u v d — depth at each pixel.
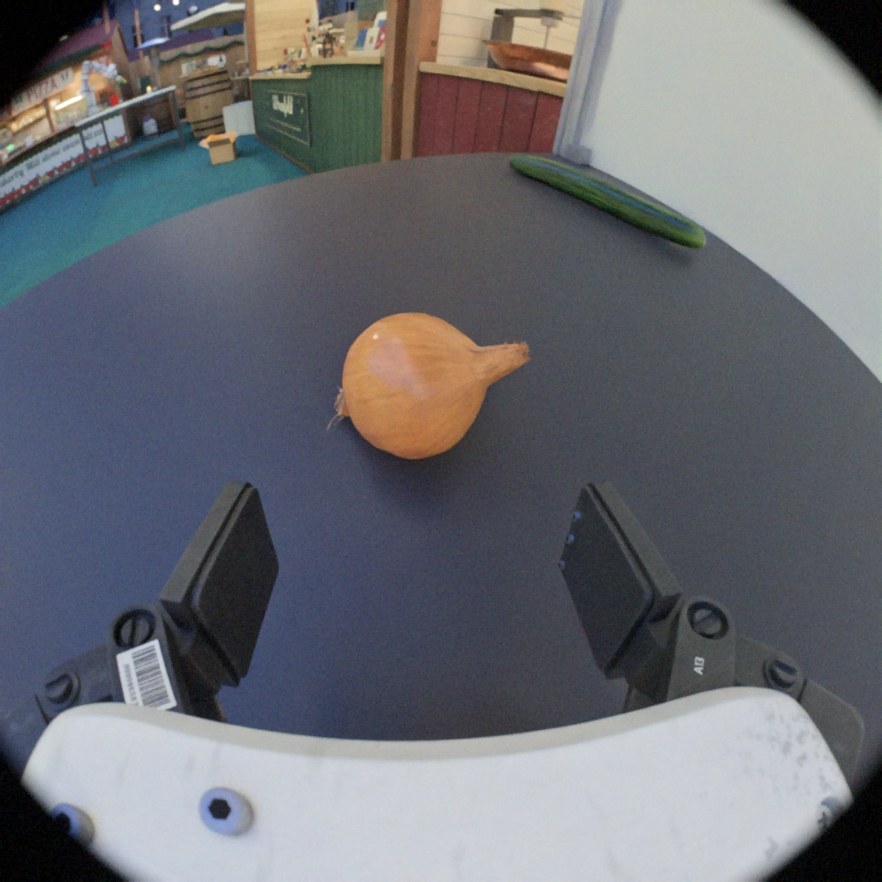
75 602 0.138
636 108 0.519
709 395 0.274
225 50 5.207
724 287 0.406
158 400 0.223
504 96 0.868
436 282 0.321
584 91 0.557
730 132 0.408
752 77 0.312
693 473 0.227
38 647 0.116
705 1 0.270
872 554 0.192
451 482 0.210
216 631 0.060
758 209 0.445
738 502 0.216
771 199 0.416
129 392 0.225
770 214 0.431
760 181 0.415
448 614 0.168
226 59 5.414
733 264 0.469
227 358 0.250
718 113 0.403
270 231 0.369
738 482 0.225
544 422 0.240
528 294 0.323
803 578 0.182
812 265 0.408
